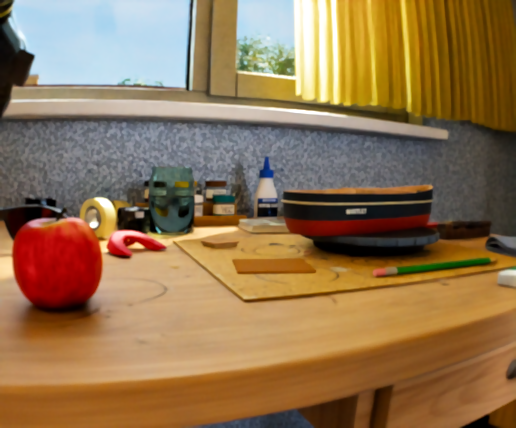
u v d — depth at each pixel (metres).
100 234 0.582
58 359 0.197
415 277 0.382
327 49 0.945
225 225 0.784
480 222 0.631
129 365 0.199
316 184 1.024
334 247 0.502
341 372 0.222
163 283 0.363
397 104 1.025
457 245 0.566
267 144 0.969
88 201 0.588
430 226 0.690
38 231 0.259
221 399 0.198
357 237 0.467
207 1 0.961
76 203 0.829
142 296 0.321
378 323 0.269
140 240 0.514
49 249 0.254
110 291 0.330
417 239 0.463
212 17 0.954
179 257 0.479
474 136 1.220
